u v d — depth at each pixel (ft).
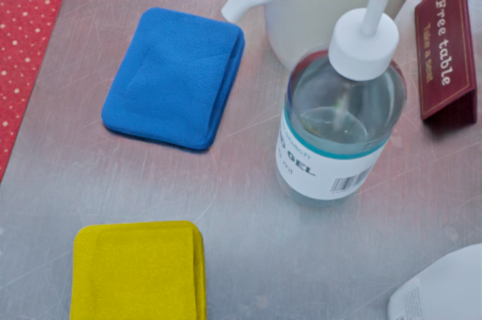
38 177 1.534
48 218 1.489
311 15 1.319
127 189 1.520
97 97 1.631
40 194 1.515
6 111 5.061
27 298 1.407
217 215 1.491
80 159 1.555
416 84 1.647
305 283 1.421
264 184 1.525
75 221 1.485
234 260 1.444
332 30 1.357
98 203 1.505
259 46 1.699
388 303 1.385
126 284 1.358
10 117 5.037
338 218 1.488
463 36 1.496
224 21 1.735
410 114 1.608
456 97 1.473
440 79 1.551
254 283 1.421
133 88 1.565
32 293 1.412
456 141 1.575
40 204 1.504
